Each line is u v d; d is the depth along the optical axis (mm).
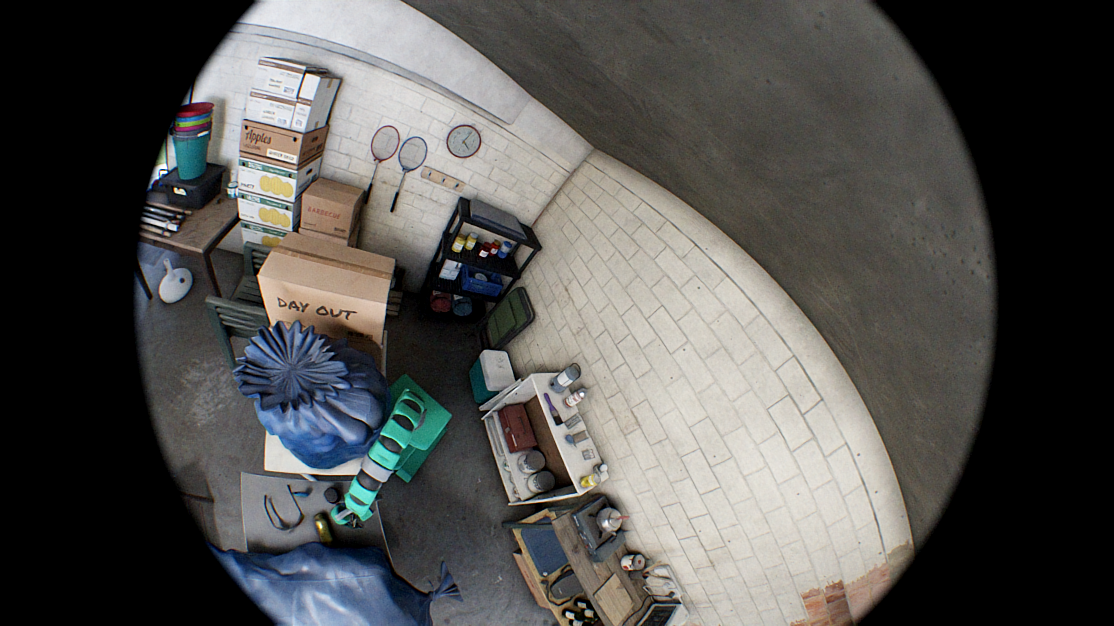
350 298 575
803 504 430
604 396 1341
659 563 713
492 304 2590
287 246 434
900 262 110
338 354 475
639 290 1310
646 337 1226
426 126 1173
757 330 819
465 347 2250
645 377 1182
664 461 983
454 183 1597
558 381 1422
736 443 765
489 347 2472
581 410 1441
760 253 734
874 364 269
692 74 252
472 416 1774
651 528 889
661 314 1187
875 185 102
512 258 2370
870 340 264
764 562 406
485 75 929
